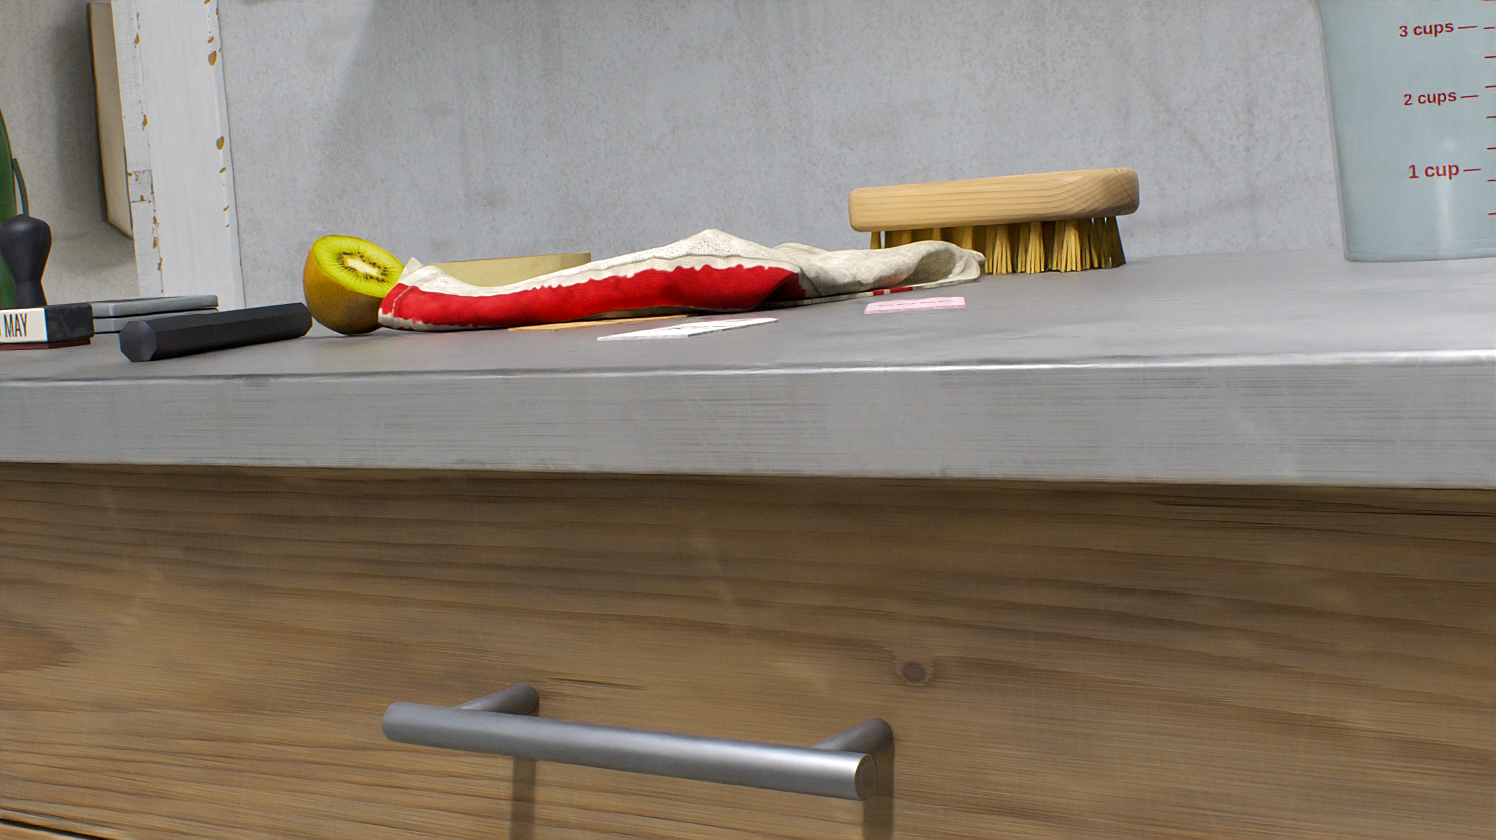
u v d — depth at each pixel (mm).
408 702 667
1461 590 465
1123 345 503
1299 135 1129
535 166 1453
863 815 567
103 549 752
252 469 699
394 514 662
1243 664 497
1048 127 1217
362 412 618
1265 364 451
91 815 774
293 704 700
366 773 683
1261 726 496
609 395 561
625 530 606
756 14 1329
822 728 572
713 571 589
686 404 546
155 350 772
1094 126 1200
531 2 1438
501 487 633
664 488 596
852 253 934
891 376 507
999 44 1230
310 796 700
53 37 3341
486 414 588
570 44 1422
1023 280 952
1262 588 492
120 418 685
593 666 619
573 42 1420
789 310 817
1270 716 495
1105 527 515
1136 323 583
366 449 618
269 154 1611
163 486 728
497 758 647
